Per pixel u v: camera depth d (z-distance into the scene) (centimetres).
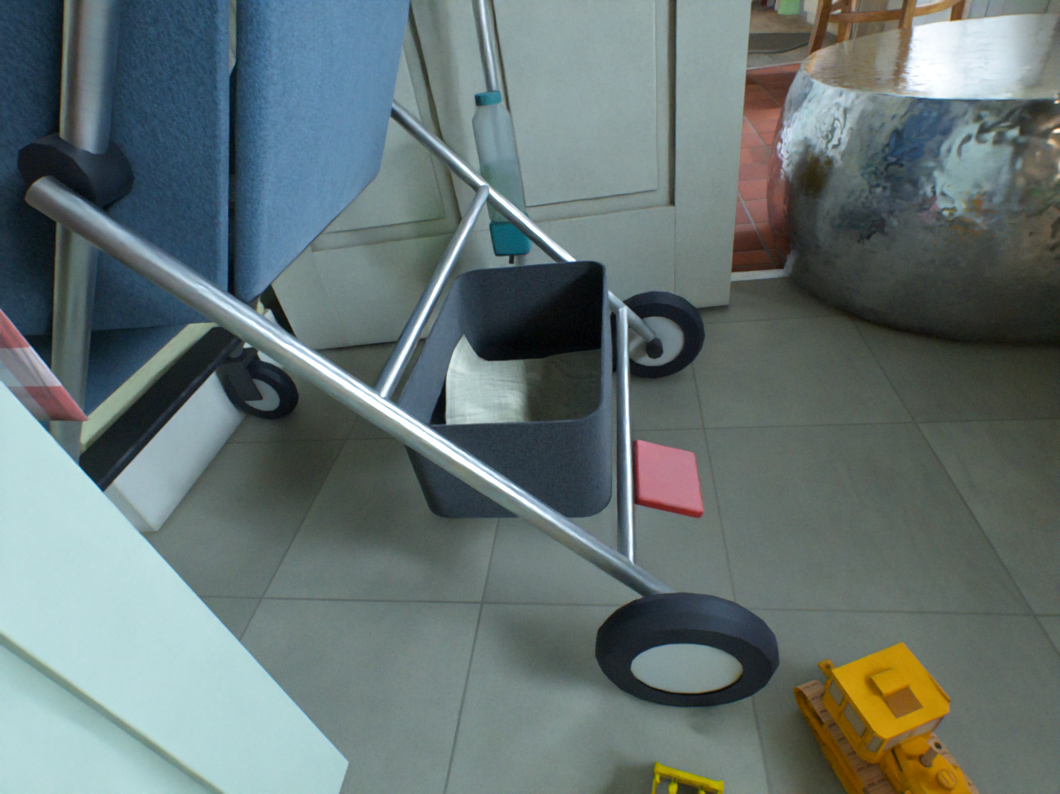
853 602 63.7
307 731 38.7
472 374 73.2
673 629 48.0
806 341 102.7
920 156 82.9
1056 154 74.4
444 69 89.7
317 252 109.6
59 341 45.5
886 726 44.9
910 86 86.4
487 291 81.2
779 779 51.8
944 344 96.6
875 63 101.1
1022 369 89.1
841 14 209.4
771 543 71.1
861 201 91.5
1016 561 64.7
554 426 51.8
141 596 26.4
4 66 35.0
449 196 103.3
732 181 99.4
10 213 41.5
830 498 75.1
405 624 69.5
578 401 74.1
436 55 88.5
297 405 109.7
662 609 48.8
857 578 65.8
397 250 108.9
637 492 59.5
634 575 51.7
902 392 88.9
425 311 52.4
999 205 79.4
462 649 66.0
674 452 65.3
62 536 23.0
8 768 21.4
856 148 89.9
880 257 93.1
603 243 107.1
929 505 72.1
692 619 47.8
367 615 71.3
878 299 98.5
